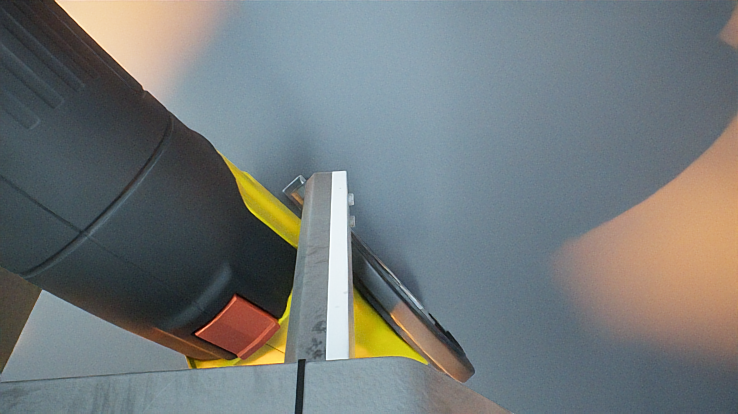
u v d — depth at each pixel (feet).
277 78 0.662
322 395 0.171
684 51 0.737
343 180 0.360
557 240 0.755
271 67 0.659
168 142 0.304
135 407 0.170
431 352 0.461
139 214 0.282
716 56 0.746
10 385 0.178
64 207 0.262
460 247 0.735
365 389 0.172
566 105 0.725
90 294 0.295
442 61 0.690
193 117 0.655
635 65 0.730
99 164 0.267
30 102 0.249
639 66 0.731
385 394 0.171
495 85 0.705
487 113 0.710
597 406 0.810
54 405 0.171
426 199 0.717
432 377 0.184
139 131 0.287
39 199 0.256
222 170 0.347
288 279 0.372
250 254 0.340
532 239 0.749
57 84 0.259
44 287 0.296
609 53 0.722
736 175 0.781
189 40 0.640
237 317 0.338
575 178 0.744
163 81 0.643
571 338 0.784
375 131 0.691
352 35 0.667
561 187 0.743
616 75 0.728
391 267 0.725
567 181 0.743
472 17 0.686
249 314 0.343
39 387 0.177
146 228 0.286
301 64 0.664
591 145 0.740
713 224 0.788
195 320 0.322
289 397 0.171
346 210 0.327
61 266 0.277
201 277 0.315
